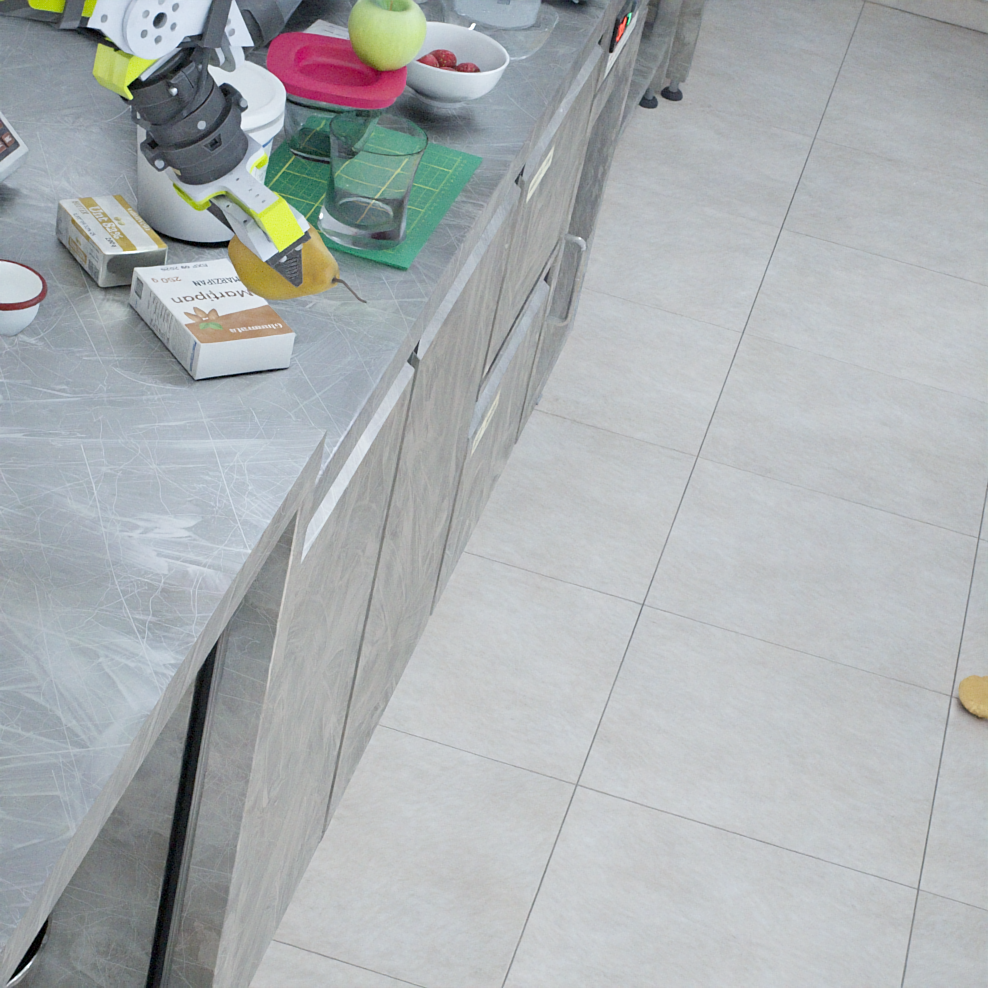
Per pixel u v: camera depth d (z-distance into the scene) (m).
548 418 3.997
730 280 4.492
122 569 1.889
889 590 3.777
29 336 2.256
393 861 3.089
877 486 4.014
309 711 2.534
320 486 2.170
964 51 5.580
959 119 5.268
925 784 3.409
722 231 4.644
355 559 2.541
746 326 4.366
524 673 3.446
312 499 2.127
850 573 3.795
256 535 1.956
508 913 3.052
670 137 4.933
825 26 5.550
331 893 3.023
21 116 2.597
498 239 2.873
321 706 2.598
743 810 3.293
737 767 3.364
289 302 2.390
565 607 3.589
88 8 1.733
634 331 4.277
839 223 4.761
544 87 2.893
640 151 4.857
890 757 3.444
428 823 3.158
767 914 3.137
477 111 2.808
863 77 5.356
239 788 2.234
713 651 3.568
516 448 3.908
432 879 3.076
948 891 3.237
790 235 4.683
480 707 3.367
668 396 4.122
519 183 2.956
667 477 3.920
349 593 2.565
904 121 5.207
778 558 3.792
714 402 4.134
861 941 3.128
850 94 5.269
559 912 3.070
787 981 3.045
